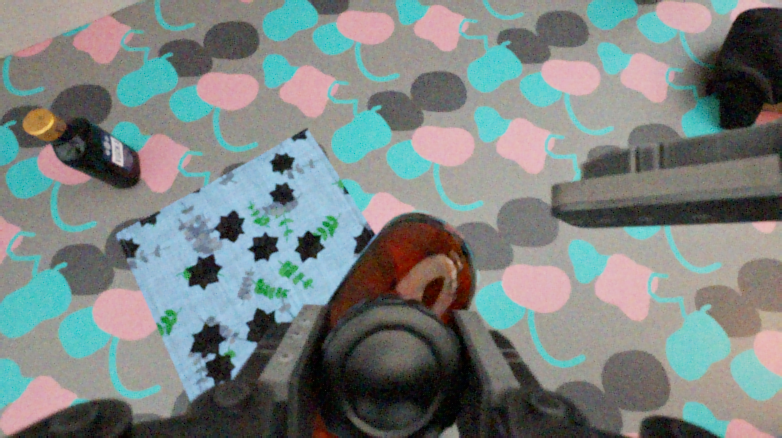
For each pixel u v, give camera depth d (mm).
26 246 497
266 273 495
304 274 496
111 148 472
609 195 74
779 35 521
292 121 555
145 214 513
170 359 466
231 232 508
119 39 584
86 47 579
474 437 69
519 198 533
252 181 528
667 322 493
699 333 491
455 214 524
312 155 541
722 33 617
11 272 488
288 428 65
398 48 593
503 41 602
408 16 610
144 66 573
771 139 61
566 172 545
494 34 605
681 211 71
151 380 459
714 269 514
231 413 53
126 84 564
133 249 499
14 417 445
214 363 465
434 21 608
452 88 577
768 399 472
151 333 473
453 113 566
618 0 629
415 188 533
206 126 549
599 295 500
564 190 80
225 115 555
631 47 605
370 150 546
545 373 473
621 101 579
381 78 578
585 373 474
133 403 452
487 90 578
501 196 533
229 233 508
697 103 581
